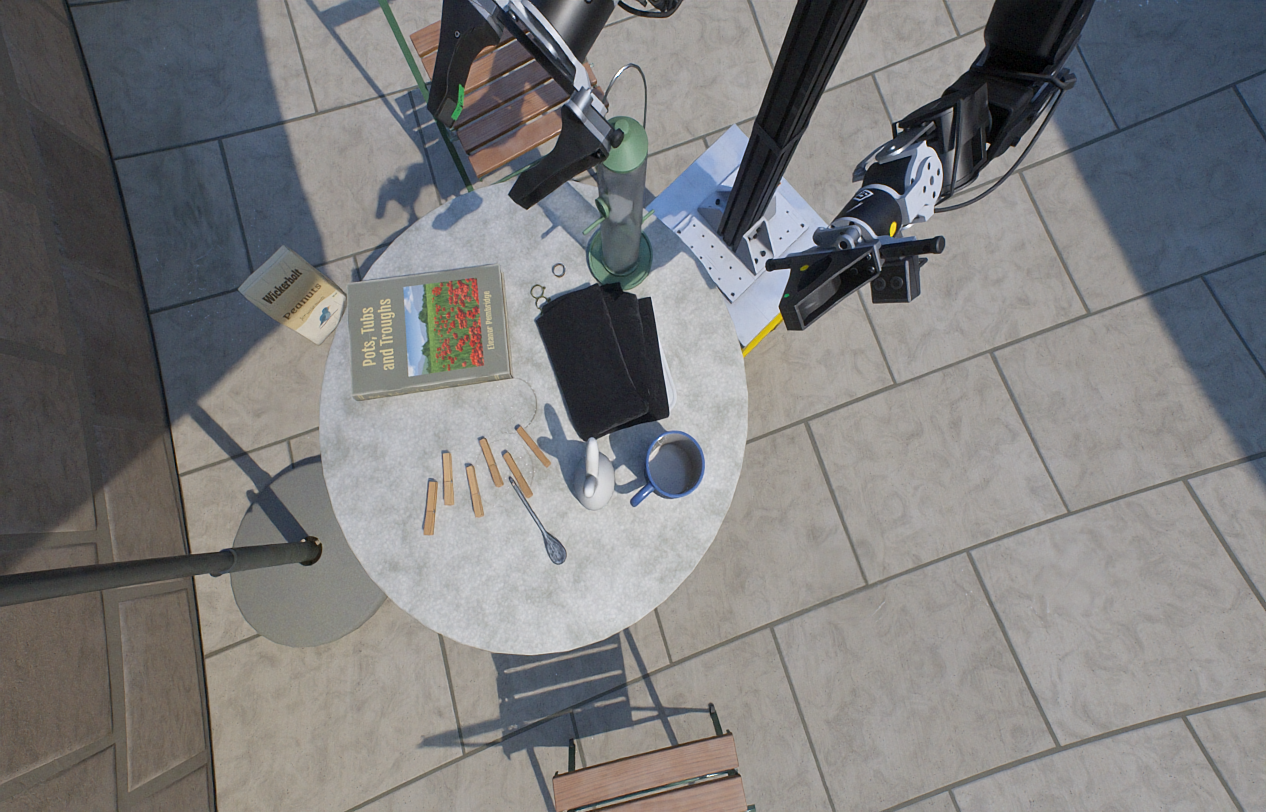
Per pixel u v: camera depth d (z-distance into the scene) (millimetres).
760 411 1539
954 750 1389
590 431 765
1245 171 1670
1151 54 1738
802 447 1523
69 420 1278
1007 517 1492
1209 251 1628
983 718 1403
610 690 1405
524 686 1403
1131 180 1669
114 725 1193
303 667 1411
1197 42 1742
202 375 1546
